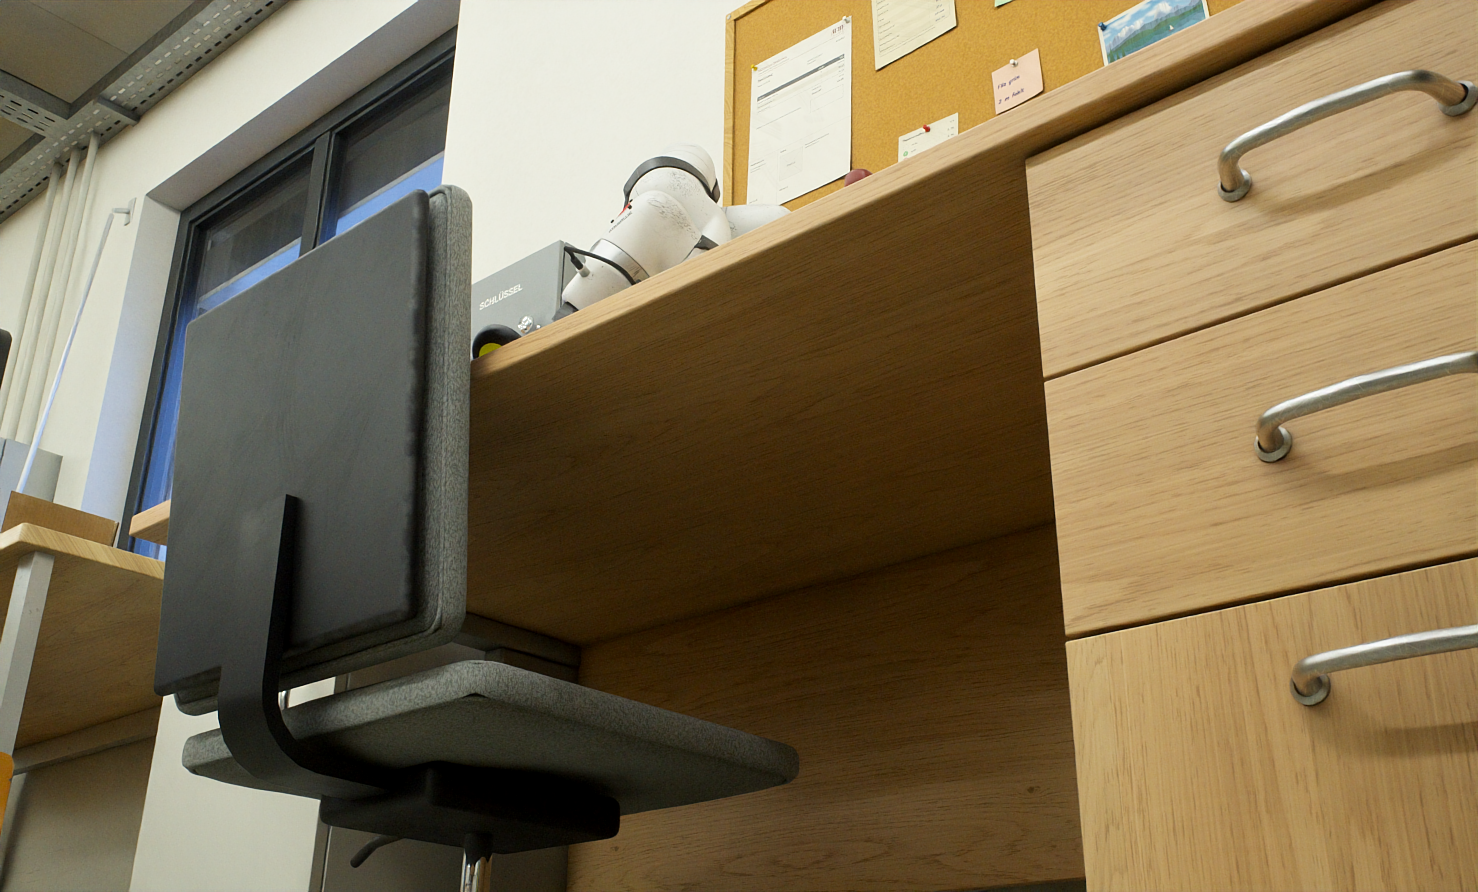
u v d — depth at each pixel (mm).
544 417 1417
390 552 1239
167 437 3977
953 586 1710
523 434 1453
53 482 3948
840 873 1689
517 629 2024
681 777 1443
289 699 1959
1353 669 763
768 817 1784
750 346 1281
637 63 2768
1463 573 742
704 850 1835
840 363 1308
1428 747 727
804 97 2396
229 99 4005
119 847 3123
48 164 4642
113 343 4005
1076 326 946
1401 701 742
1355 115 863
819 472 1530
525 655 2030
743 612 1918
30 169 4668
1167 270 914
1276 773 772
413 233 1332
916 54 2254
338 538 1295
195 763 1453
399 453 1264
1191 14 1929
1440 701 730
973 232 1113
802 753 1780
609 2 2898
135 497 3868
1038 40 2096
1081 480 907
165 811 2078
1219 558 831
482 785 1359
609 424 1430
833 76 2364
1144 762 822
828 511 1628
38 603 2209
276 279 1476
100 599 2436
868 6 2363
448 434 1277
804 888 1716
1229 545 829
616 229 1582
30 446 3927
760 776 1462
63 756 3282
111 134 4495
